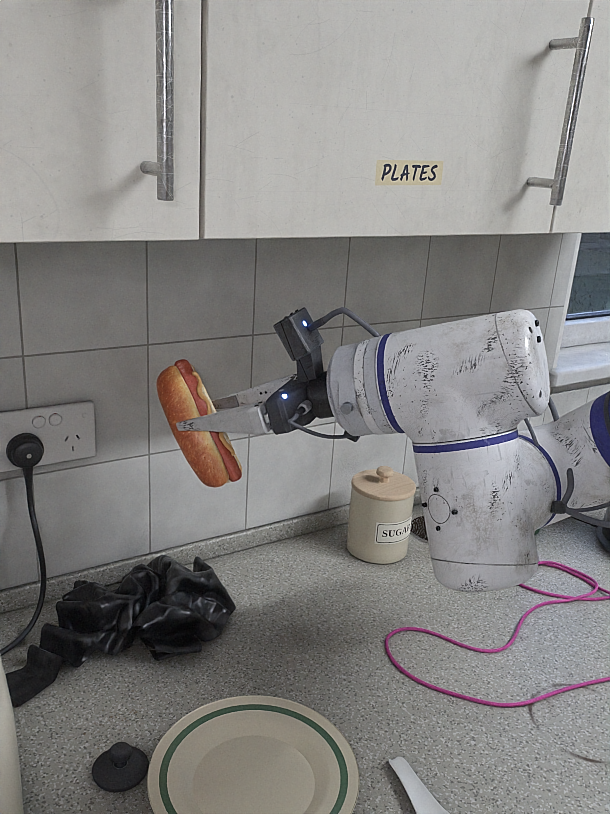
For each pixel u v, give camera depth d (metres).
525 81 0.733
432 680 0.873
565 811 0.712
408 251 1.113
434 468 0.687
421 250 1.126
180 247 0.918
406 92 0.663
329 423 1.139
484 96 0.711
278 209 0.632
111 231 0.562
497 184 0.757
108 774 0.707
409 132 0.679
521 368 0.641
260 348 1.028
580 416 0.738
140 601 0.908
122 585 0.930
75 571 0.985
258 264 0.984
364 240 1.063
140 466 0.986
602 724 0.824
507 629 0.975
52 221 0.537
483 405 0.667
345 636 0.940
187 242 0.920
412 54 0.654
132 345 0.925
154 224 0.578
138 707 0.804
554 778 0.748
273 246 0.987
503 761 0.765
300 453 1.127
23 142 0.511
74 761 0.731
